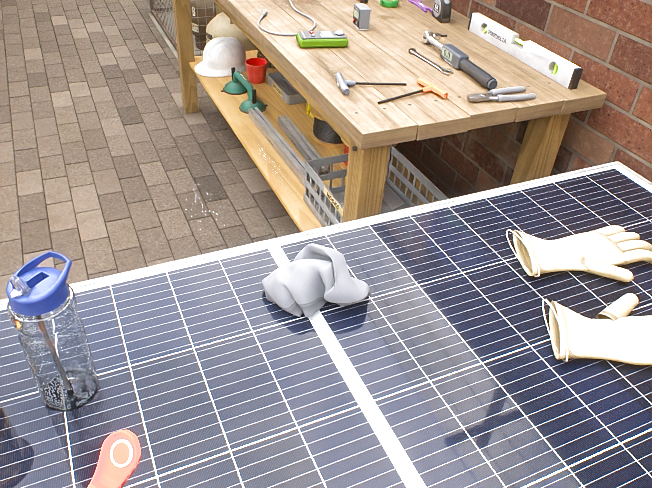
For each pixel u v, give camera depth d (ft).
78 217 7.861
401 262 3.436
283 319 3.026
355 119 4.176
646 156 4.734
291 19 5.796
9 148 9.137
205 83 9.228
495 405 2.677
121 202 8.181
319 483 2.336
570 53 5.206
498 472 2.416
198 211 8.114
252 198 8.430
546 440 2.548
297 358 2.830
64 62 11.831
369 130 4.057
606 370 2.876
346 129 4.224
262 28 5.497
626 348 2.896
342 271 3.020
